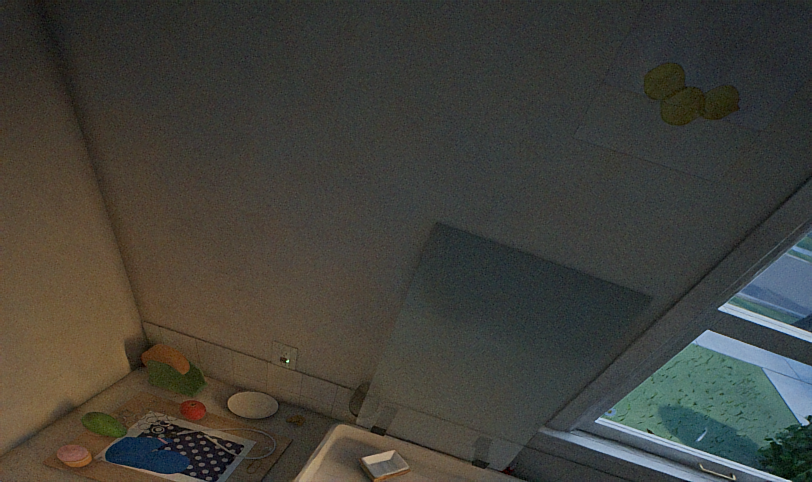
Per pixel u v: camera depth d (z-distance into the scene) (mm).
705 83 508
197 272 935
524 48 521
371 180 690
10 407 871
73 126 723
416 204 704
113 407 1074
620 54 505
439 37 531
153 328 1117
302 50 575
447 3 506
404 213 721
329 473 1072
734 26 467
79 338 952
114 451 966
